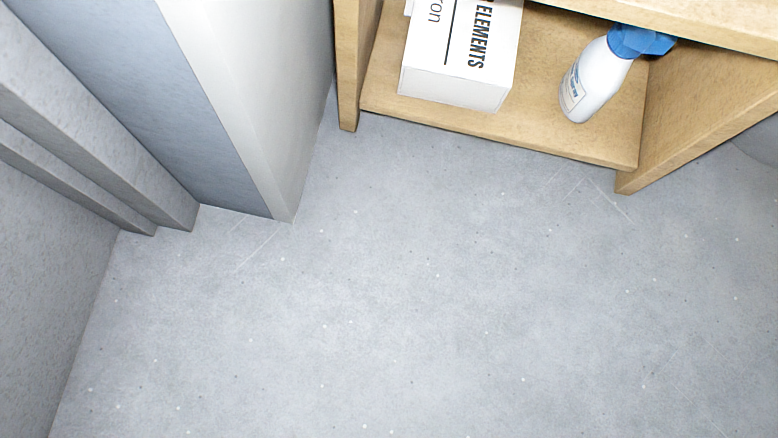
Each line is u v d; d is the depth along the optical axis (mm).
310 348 564
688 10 339
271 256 581
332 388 557
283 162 461
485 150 629
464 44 528
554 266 606
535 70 596
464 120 576
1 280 399
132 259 568
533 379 577
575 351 587
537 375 578
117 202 479
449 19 533
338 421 550
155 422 535
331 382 558
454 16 534
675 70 548
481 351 578
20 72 273
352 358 565
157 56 275
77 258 496
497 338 583
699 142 480
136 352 548
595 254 613
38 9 254
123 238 572
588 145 582
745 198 645
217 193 528
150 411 537
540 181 627
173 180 497
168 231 577
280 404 549
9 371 433
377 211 602
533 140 578
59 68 302
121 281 562
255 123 345
